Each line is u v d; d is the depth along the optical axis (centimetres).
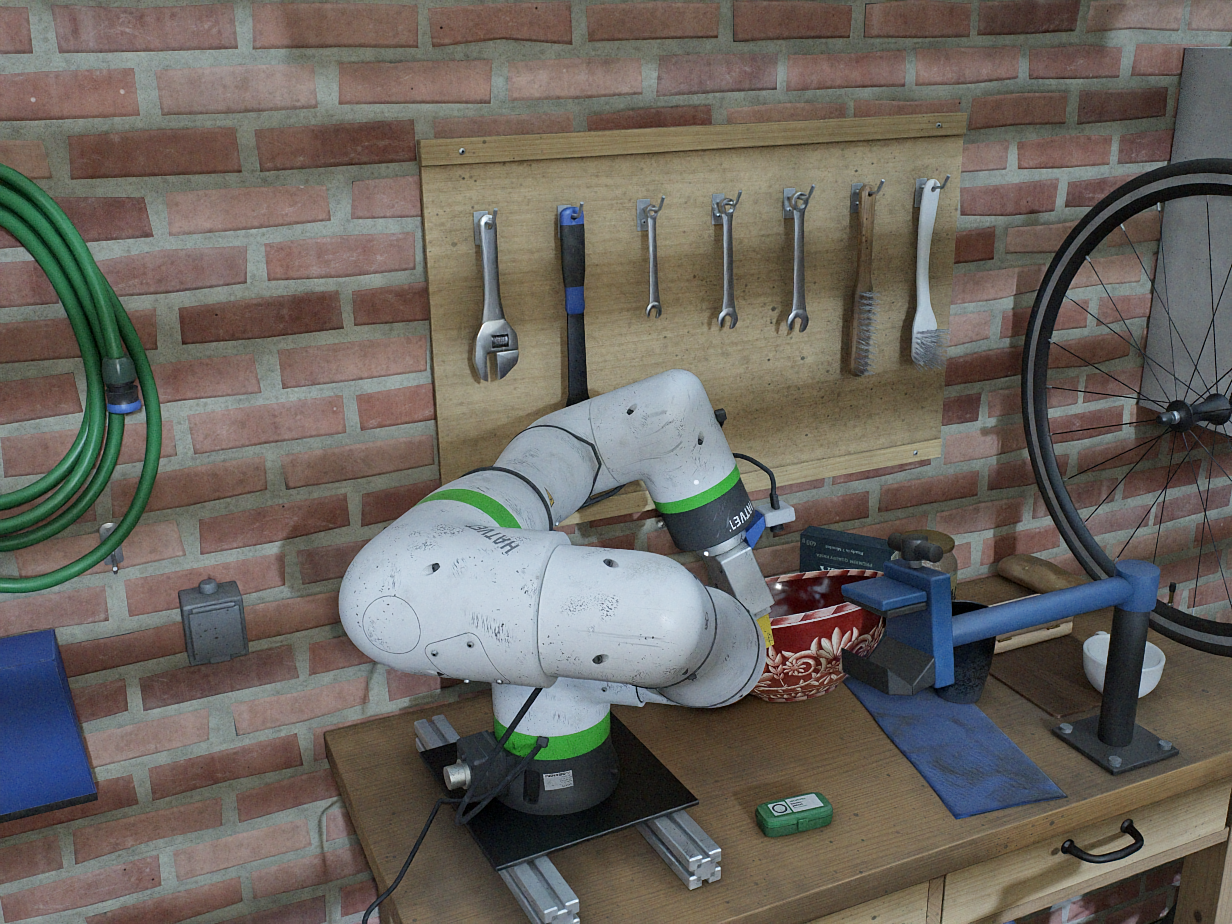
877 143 170.6
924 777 151.8
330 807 168.3
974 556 204.9
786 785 150.7
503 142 148.2
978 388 194.5
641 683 94.5
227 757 159.4
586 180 154.4
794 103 165.9
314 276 145.9
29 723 141.5
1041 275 192.7
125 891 159.2
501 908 130.3
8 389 135.8
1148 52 188.2
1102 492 212.8
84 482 142.2
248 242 141.9
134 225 136.0
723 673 116.3
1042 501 207.4
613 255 159.0
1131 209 168.5
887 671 131.7
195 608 145.7
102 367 133.8
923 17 170.1
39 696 140.6
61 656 146.9
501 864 130.0
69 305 132.2
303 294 146.2
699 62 158.1
